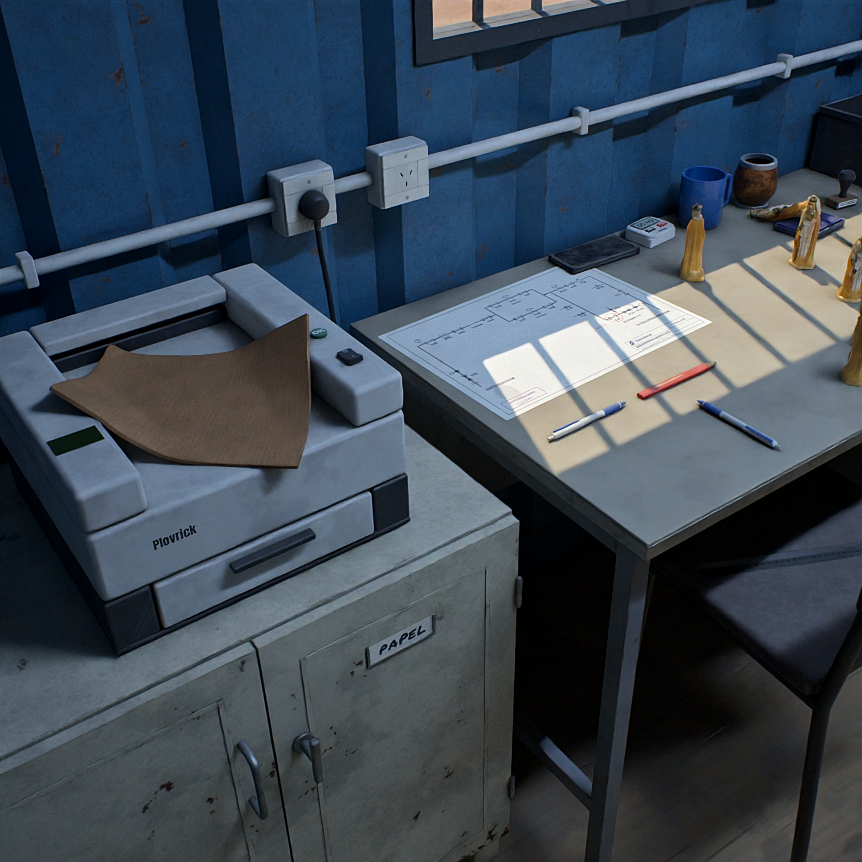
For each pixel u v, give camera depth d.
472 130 1.582
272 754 1.184
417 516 1.257
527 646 2.045
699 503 1.217
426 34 1.442
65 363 1.232
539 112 1.650
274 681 1.128
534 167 1.702
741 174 1.903
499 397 1.417
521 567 2.179
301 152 1.421
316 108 1.407
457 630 1.282
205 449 1.092
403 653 1.240
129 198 1.308
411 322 1.601
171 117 1.329
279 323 1.223
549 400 1.409
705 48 1.784
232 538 1.091
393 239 1.597
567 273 1.728
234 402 1.165
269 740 1.169
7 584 1.175
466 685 1.351
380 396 1.120
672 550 1.560
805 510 1.631
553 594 2.165
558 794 1.762
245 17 1.287
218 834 1.194
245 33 1.297
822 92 2.030
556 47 1.594
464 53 1.494
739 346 1.516
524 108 1.650
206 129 1.359
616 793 1.500
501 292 1.677
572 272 1.719
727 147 1.996
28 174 1.237
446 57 1.479
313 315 1.237
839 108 2.053
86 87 1.215
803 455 1.290
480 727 1.419
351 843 1.366
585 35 1.617
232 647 1.092
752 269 1.724
